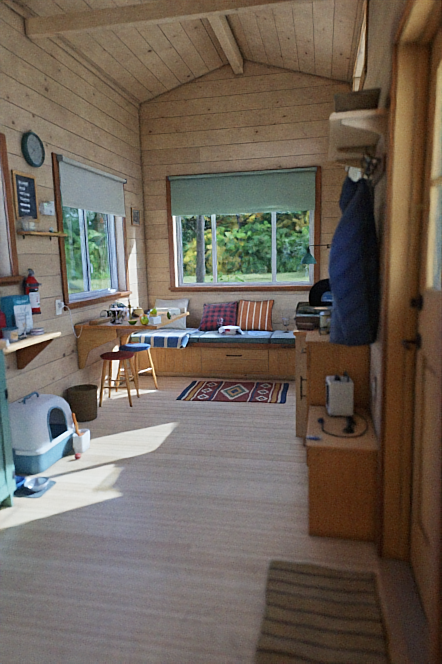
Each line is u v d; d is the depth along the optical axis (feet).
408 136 5.921
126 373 13.850
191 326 18.719
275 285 17.992
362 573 6.472
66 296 12.812
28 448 9.577
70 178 12.899
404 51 5.795
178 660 5.217
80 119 13.648
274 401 13.970
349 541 7.221
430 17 5.161
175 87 17.430
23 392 11.128
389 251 6.186
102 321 13.508
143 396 14.888
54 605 6.082
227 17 13.885
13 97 10.759
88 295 14.707
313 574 6.466
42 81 11.847
